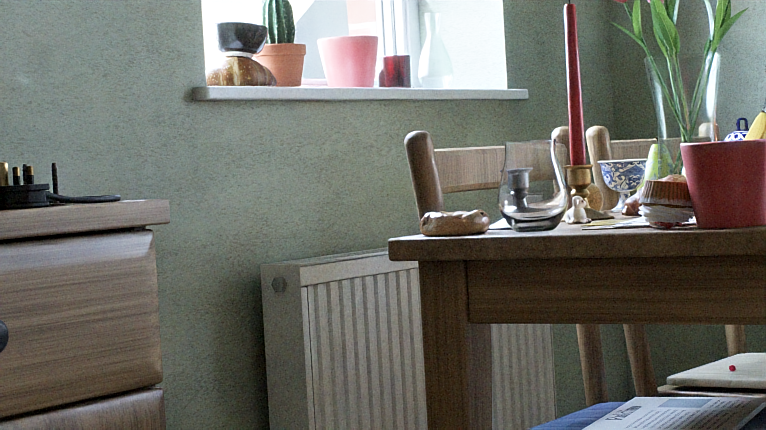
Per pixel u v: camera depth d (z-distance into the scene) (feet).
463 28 10.908
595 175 8.993
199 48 8.162
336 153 9.119
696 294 6.173
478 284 6.671
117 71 7.661
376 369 8.786
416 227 9.785
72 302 5.252
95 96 7.533
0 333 4.846
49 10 7.305
